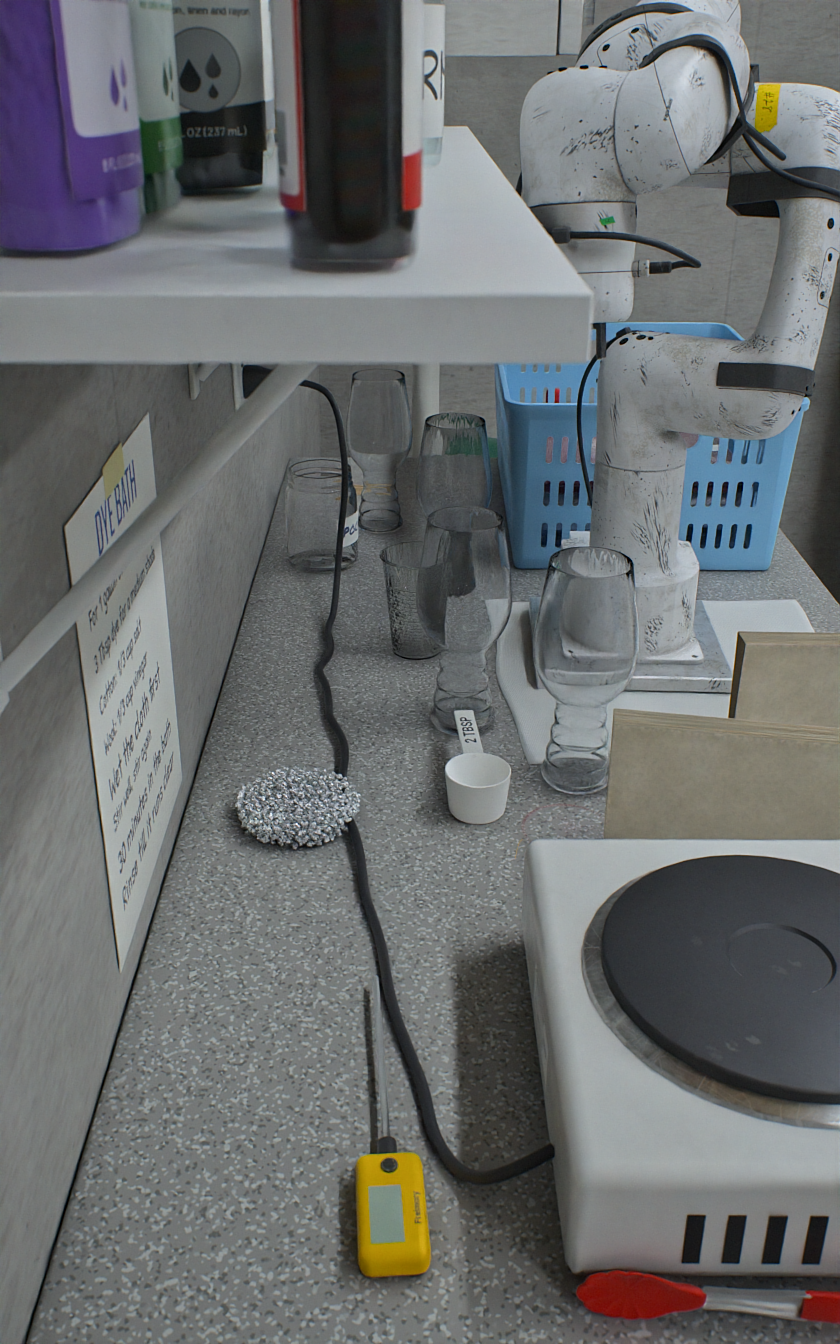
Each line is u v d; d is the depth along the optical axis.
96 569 0.474
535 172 0.827
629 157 0.793
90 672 0.659
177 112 0.461
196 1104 0.674
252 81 0.514
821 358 2.314
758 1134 0.556
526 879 0.753
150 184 0.441
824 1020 0.604
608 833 0.878
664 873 0.711
